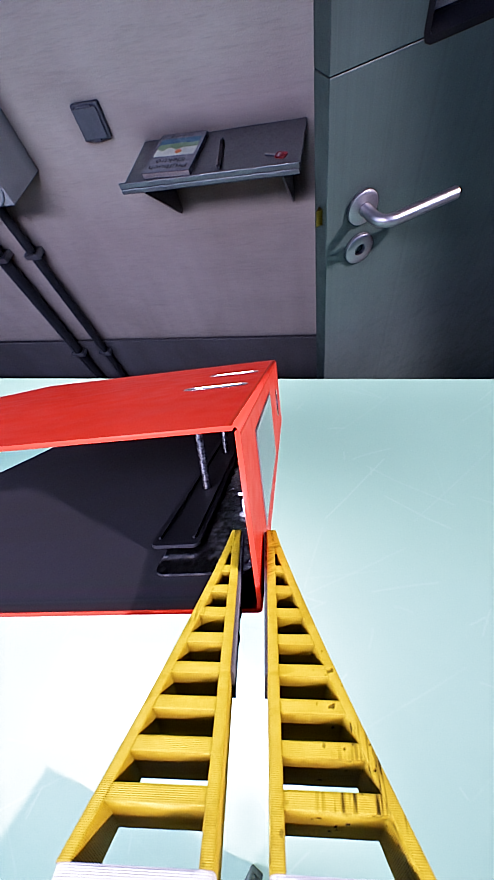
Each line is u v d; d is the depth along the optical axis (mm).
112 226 1189
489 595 559
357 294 736
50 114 939
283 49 776
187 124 916
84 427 150
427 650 541
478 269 815
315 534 647
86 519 239
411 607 570
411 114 500
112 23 778
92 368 1842
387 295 772
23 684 618
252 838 481
